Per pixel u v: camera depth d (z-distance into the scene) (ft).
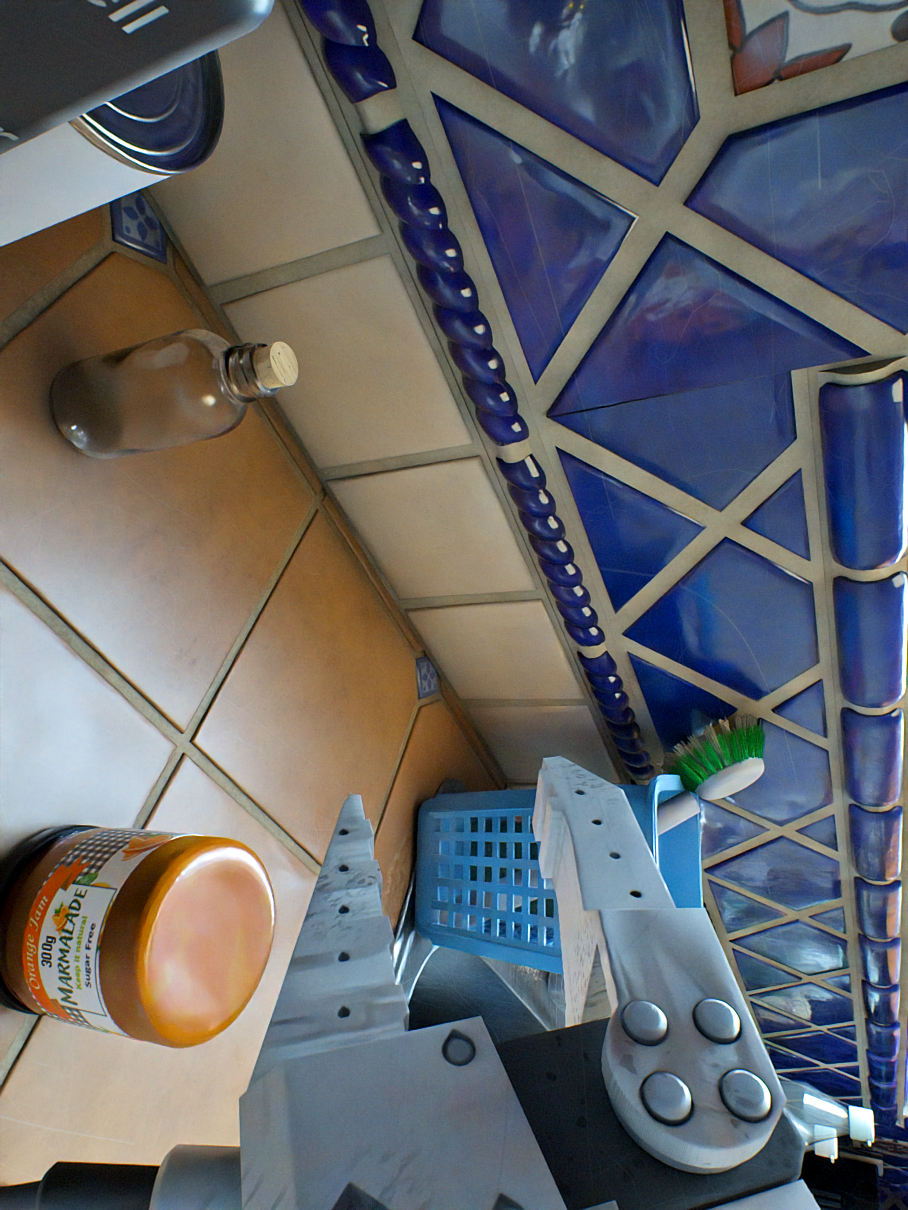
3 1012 0.894
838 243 0.966
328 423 1.393
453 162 1.016
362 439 1.401
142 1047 1.065
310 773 1.435
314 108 1.002
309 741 1.439
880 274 0.982
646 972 0.363
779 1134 0.325
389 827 1.665
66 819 0.982
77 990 0.789
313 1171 0.291
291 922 1.361
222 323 1.299
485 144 0.983
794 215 0.954
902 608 1.363
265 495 1.368
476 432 1.335
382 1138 0.302
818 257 0.984
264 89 1.000
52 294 1.020
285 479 1.421
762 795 1.941
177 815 1.146
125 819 1.062
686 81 0.883
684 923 0.390
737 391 1.151
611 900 0.442
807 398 1.138
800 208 0.947
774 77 0.859
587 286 1.091
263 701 1.331
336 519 1.561
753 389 1.143
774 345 1.086
